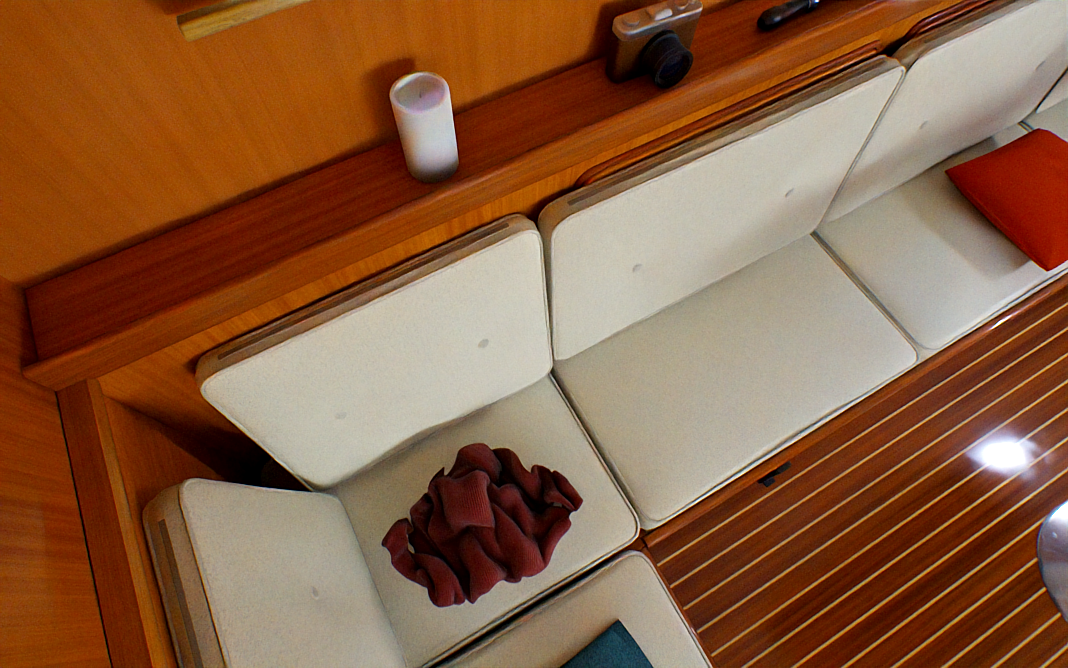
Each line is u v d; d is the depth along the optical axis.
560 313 0.964
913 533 1.376
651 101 0.744
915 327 1.158
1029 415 1.502
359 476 1.026
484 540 0.919
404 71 0.674
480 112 0.773
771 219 1.071
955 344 1.240
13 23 0.454
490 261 0.777
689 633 0.928
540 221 0.811
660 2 0.747
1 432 0.518
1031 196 1.180
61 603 0.491
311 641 0.677
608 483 1.030
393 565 0.912
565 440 1.060
